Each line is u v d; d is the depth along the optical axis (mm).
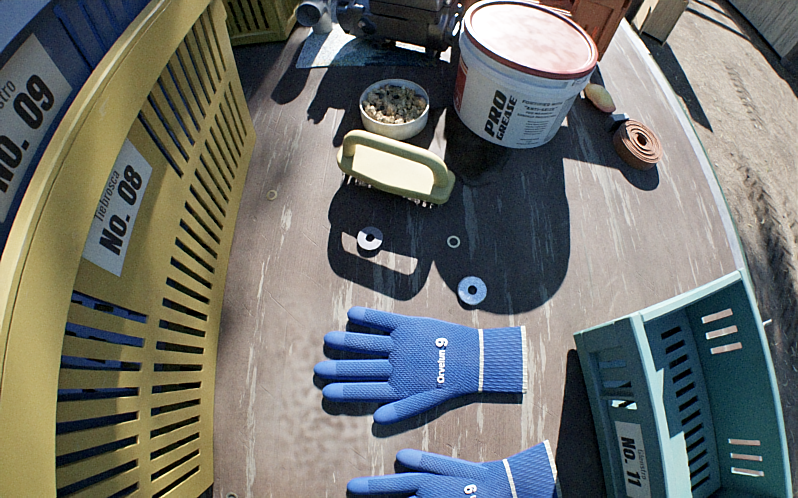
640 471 214
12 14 61
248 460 282
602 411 277
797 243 1068
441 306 358
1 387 64
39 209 96
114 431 144
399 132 433
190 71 248
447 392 308
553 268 377
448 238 390
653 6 1529
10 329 75
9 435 61
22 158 95
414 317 344
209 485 255
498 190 422
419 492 266
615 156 454
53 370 95
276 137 459
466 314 355
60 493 89
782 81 1862
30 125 97
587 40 358
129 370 187
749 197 1180
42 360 90
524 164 441
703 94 1510
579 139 465
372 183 385
